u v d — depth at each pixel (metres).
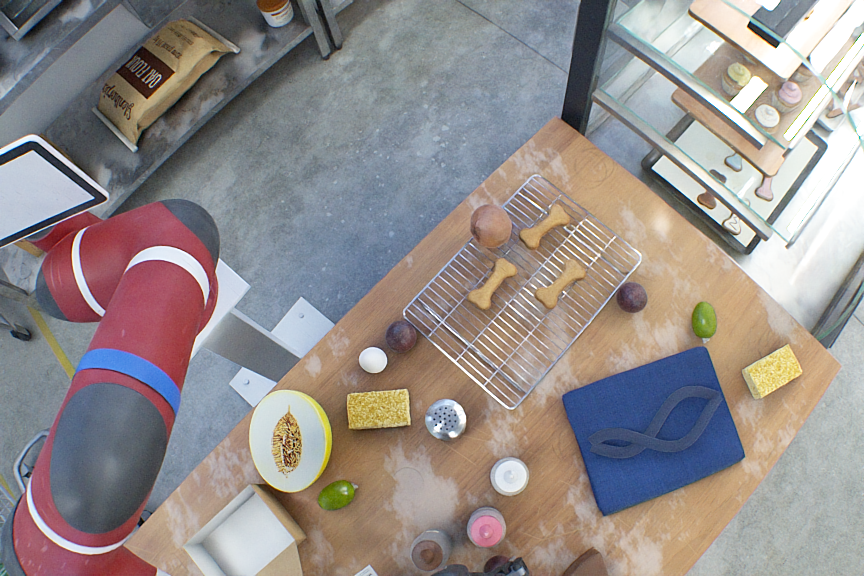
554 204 1.059
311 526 0.947
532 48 2.209
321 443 0.892
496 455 0.957
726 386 0.955
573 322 1.002
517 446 0.958
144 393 0.474
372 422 0.954
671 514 0.910
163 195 2.164
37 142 0.532
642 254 1.024
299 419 0.904
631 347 0.984
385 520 0.943
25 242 1.794
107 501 0.401
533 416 0.968
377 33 2.282
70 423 0.415
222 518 0.936
